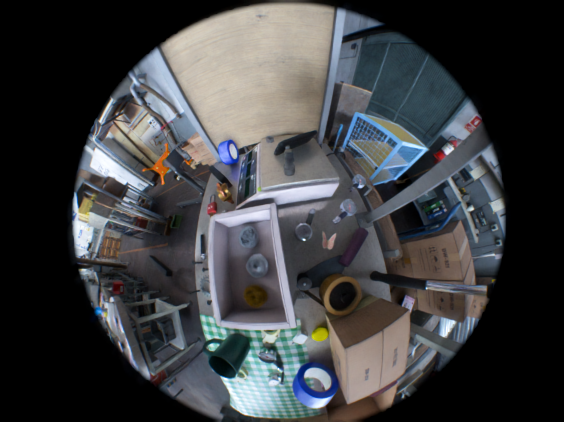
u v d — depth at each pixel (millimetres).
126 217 748
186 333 550
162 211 1343
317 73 159
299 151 281
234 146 386
